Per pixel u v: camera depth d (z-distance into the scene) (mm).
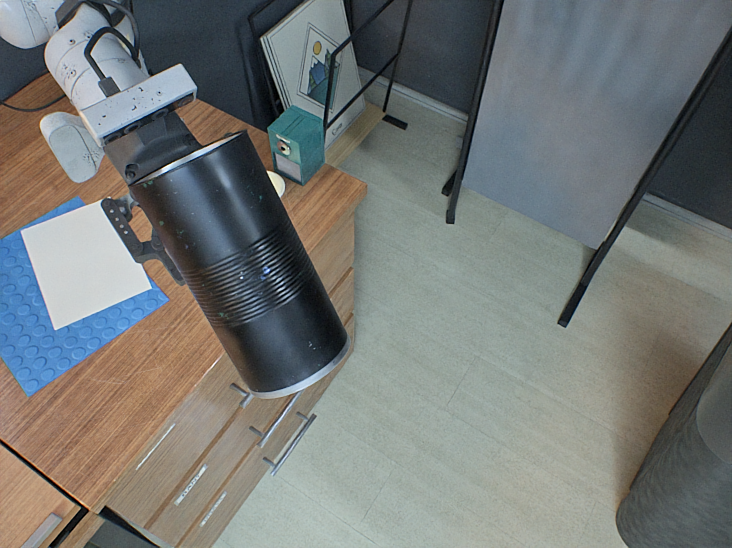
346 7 1935
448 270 1870
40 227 987
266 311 466
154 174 499
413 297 1815
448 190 2008
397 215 1984
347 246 1179
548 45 1311
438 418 1614
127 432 809
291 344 478
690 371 1702
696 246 1939
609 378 1685
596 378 1685
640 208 2020
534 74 1380
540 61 1349
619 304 1816
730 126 1694
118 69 540
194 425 956
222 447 1111
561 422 1614
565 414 1626
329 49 1923
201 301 476
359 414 1615
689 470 1019
